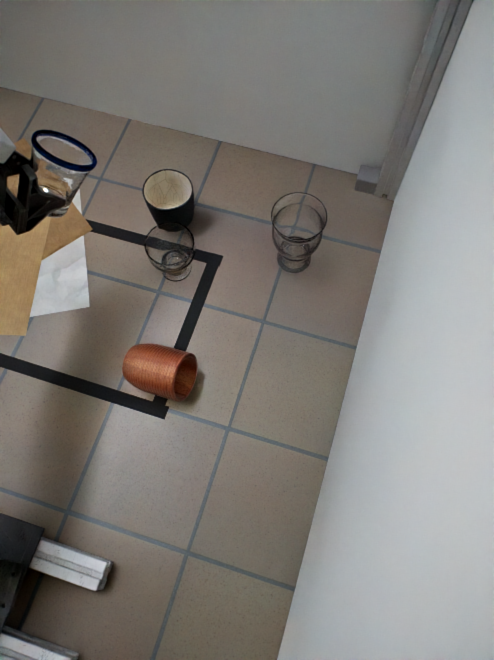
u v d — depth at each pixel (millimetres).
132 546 835
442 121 634
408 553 264
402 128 889
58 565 790
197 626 795
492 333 232
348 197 1064
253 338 958
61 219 1049
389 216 1048
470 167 386
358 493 471
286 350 950
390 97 891
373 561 336
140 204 1063
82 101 1136
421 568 238
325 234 1034
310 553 734
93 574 791
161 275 1006
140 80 1029
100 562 790
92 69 1042
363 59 841
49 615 802
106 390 926
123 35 943
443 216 440
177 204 1052
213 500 859
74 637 791
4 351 954
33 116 1146
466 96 501
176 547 834
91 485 869
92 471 877
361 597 341
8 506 859
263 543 835
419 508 268
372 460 447
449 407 266
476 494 198
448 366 290
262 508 854
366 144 1002
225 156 1103
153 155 1106
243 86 965
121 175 1089
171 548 834
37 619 800
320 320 970
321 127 998
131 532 843
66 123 1138
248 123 1046
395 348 496
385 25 780
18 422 908
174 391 900
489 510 183
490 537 176
